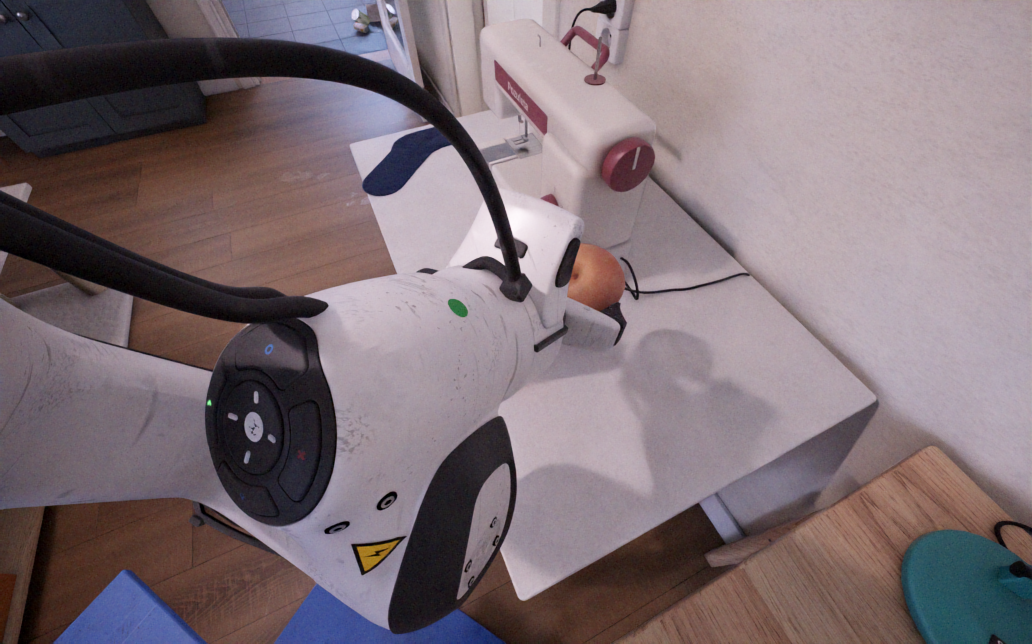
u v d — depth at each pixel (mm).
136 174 2073
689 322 647
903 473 504
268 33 3063
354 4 3392
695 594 434
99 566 1090
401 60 2363
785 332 635
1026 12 352
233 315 111
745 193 679
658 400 571
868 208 518
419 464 162
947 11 395
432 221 784
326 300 151
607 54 554
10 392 88
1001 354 447
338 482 130
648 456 526
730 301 670
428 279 192
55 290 1594
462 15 1753
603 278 391
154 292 92
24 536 1087
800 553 455
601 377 592
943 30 402
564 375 594
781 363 604
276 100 2494
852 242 550
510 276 212
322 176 2059
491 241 252
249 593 1054
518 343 220
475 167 157
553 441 538
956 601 412
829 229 572
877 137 482
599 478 511
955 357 487
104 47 70
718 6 608
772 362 605
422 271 250
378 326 148
